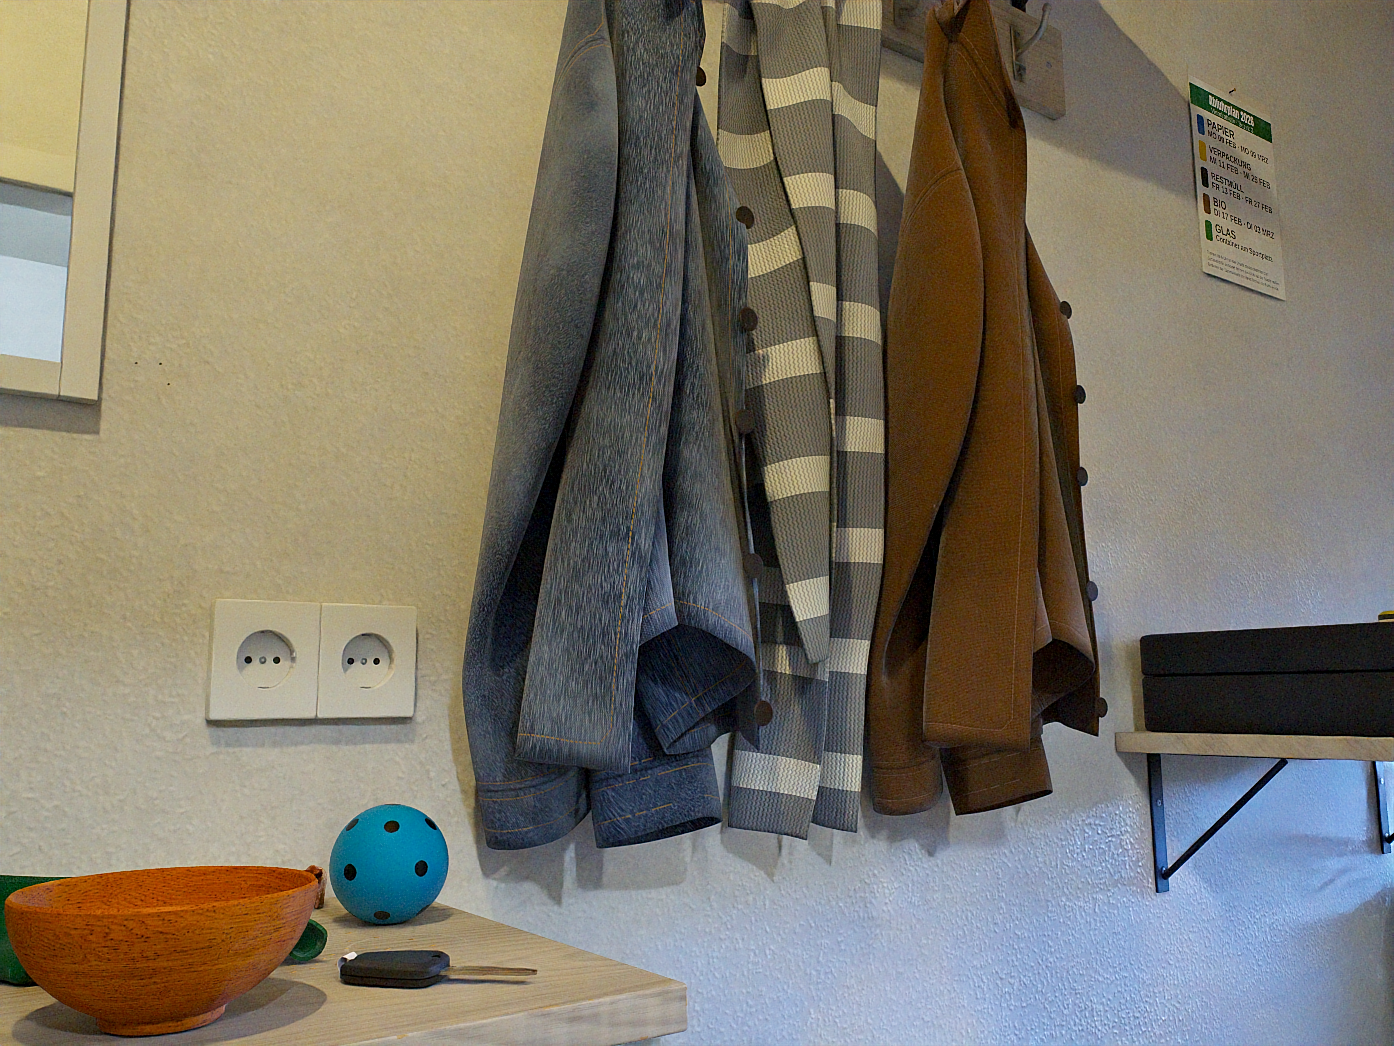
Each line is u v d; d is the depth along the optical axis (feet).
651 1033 1.781
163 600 2.568
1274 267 5.588
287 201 2.844
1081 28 4.925
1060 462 3.654
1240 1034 4.670
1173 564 4.816
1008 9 4.544
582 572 2.614
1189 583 4.865
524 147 3.256
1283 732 3.998
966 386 3.430
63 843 2.399
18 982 1.829
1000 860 3.998
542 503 2.910
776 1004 3.381
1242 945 4.755
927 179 3.705
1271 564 5.259
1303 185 5.897
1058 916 4.132
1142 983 4.355
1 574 2.397
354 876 2.255
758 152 3.412
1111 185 4.905
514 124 3.246
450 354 3.044
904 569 3.443
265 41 2.863
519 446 2.706
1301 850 5.101
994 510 3.380
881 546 3.460
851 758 3.390
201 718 2.583
